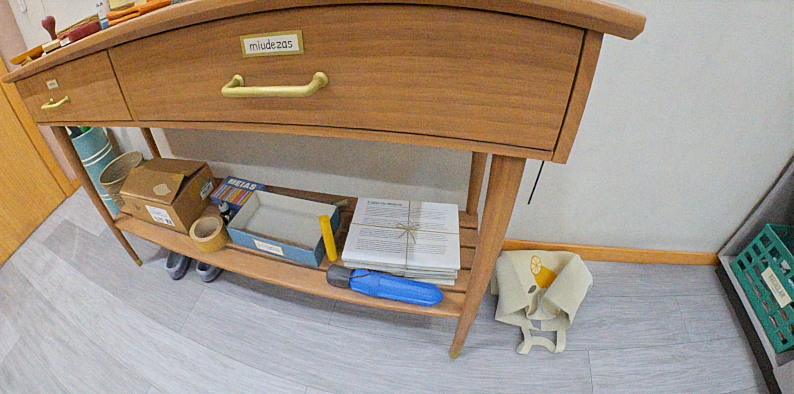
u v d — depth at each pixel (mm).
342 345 736
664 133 574
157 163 807
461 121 281
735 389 423
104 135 957
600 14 170
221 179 933
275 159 911
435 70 255
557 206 803
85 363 565
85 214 1091
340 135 323
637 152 631
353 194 936
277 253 685
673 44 442
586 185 736
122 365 596
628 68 515
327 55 265
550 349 681
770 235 505
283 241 733
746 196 580
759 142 471
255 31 259
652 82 512
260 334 748
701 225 703
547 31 208
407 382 654
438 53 244
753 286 538
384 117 296
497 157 332
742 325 558
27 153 909
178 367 633
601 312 744
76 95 368
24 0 624
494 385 629
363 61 263
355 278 603
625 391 539
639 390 529
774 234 488
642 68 503
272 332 756
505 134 279
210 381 619
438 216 711
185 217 733
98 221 1059
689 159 589
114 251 932
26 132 889
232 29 260
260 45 267
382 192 906
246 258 691
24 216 907
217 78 301
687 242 763
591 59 212
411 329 772
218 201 819
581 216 806
